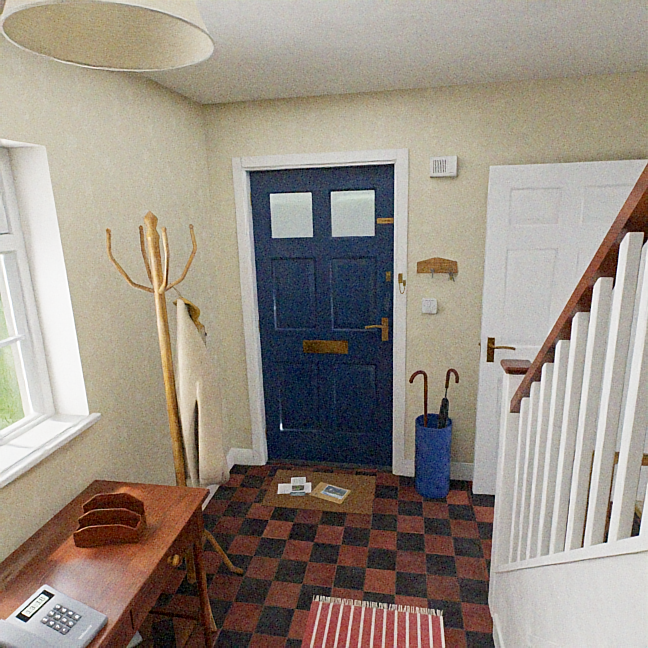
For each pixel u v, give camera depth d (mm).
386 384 3185
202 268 2917
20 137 1537
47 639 1130
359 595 2250
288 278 3129
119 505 1568
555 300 2635
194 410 1983
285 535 2680
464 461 3146
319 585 2320
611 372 983
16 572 1402
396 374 3065
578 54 2131
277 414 3387
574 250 2558
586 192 2490
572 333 1211
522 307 2674
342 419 3310
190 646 2014
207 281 2993
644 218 877
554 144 2596
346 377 3228
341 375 3231
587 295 1111
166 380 1980
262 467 3395
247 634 2062
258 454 3397
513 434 1880
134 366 2200
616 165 2429
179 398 1989
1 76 1462
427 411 3106
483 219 2756
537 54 2112
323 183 2935
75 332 1805
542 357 1421
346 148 2794
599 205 2489
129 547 1492
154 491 1788
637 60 2254
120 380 2093
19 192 1702
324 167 2905
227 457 3333
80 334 1832
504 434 1889
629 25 1794
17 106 1523
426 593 2251
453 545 2565
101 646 1161
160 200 2411
